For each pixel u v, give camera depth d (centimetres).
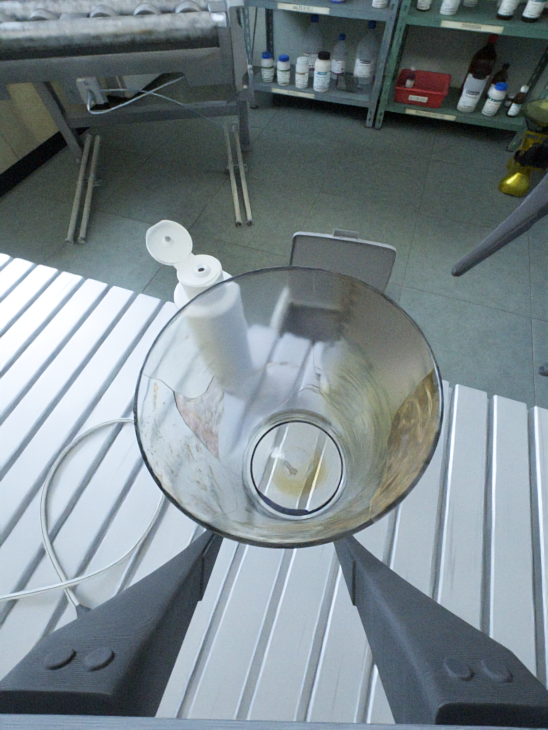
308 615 25.4
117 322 40.8
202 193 172.9
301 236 74.9
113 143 198.4
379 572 9.2
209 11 96.4
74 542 27.9
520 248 151.1
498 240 14.6
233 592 26.1
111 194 172.7
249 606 25.7
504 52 185.3
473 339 125.7
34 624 25.2
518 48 182.2
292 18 203.5
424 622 6.9
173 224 22.8
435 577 27.4
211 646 25.4
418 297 136.4
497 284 139.9
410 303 134.8
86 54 99.3
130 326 39.4
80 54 99.1
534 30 150.5
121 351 37.6
